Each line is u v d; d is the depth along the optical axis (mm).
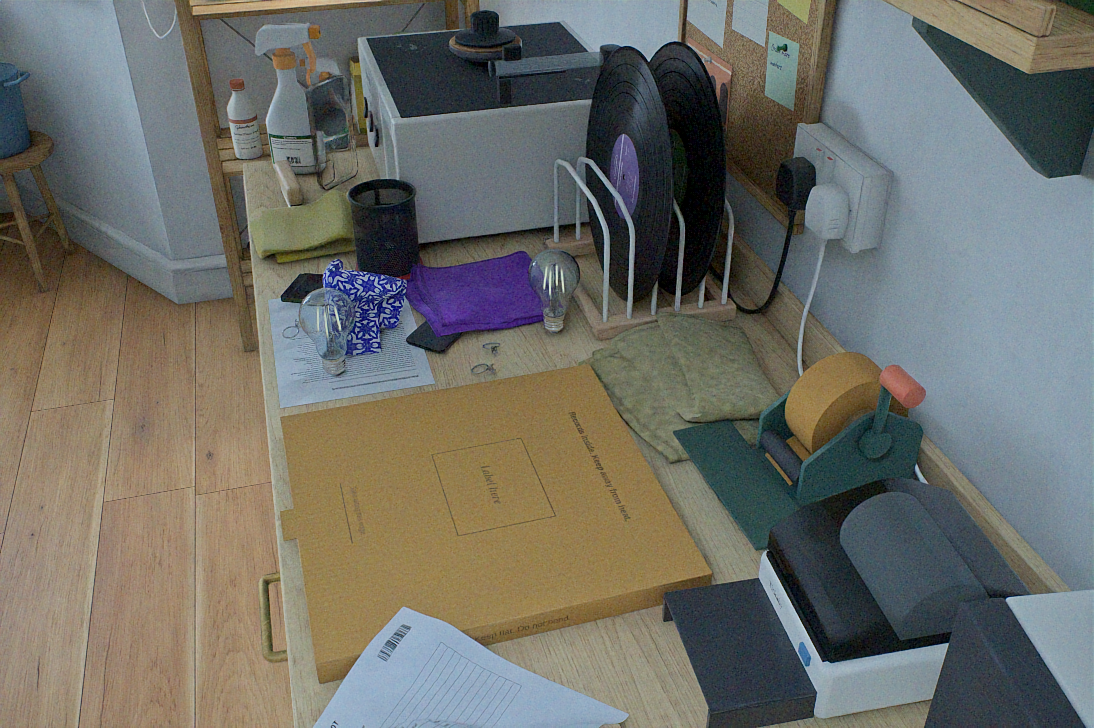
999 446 953
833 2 1098
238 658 1996
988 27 596
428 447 1036
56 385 2744
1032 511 923
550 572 895
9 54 3171
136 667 1979
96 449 2522
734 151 1382
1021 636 529
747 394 1076
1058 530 893
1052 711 491
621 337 1210
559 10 2104
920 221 1018
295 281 1346
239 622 2070
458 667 840
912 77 995
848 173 1068
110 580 2165
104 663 1987
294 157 1624
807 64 1162
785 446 987
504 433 1054
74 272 3246
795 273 1289
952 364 1004
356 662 823
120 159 2971
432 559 908
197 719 1882
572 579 888
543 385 1123
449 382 1173
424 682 830
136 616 2084
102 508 2348
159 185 2898
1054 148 782
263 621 969
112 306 3076
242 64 2785
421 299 1316
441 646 838
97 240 3281
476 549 918
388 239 1314
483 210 1419
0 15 3096
